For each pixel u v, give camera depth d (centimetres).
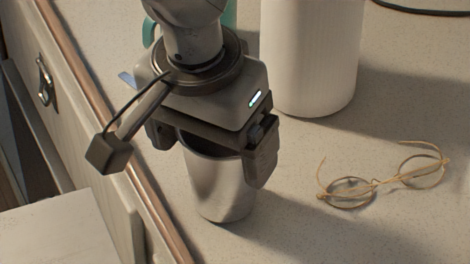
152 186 94.1
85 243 92.3
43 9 109.1
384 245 89.5
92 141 73.7
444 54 107.2
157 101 75.2
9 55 160.8
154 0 68.5
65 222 94.0
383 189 94.0
